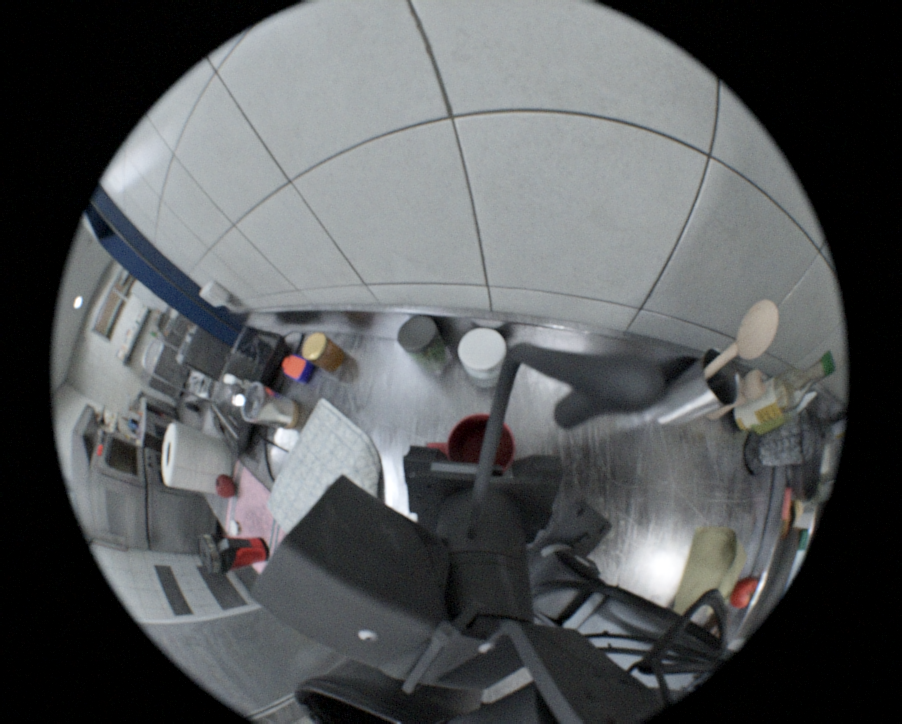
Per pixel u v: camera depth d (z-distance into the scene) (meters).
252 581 1.025
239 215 0.211
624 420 0.300
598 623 0.088
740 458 0.186
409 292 0.338
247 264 0.341
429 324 0.340
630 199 0.116
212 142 0.079
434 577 0.066
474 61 0.055
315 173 0.160
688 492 0.216
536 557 0.237
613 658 0.053
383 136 0.124
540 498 0.146
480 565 0.089
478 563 0.090
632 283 0.191
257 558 0.292
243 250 0.297
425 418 0.386
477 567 0.088
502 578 0.081
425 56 0.053
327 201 0.197
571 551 0.182
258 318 0.592
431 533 0.090
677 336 0.221
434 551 0.077
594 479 0.281
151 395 2.018
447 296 0.324
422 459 0.170
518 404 0.357
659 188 0.092
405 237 0.236
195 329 1.105
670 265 0.147
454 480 0.150
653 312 0.211
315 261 0.308
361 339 0.495
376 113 0.101
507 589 0.076
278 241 0.270
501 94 0.077
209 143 0.077
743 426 0.185
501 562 0.091
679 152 0.056
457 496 0.147
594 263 0.192
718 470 0.203
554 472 0.162
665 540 0.200
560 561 0.155
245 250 0.296
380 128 0.115
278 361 0.519
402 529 0.079
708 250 0.105
